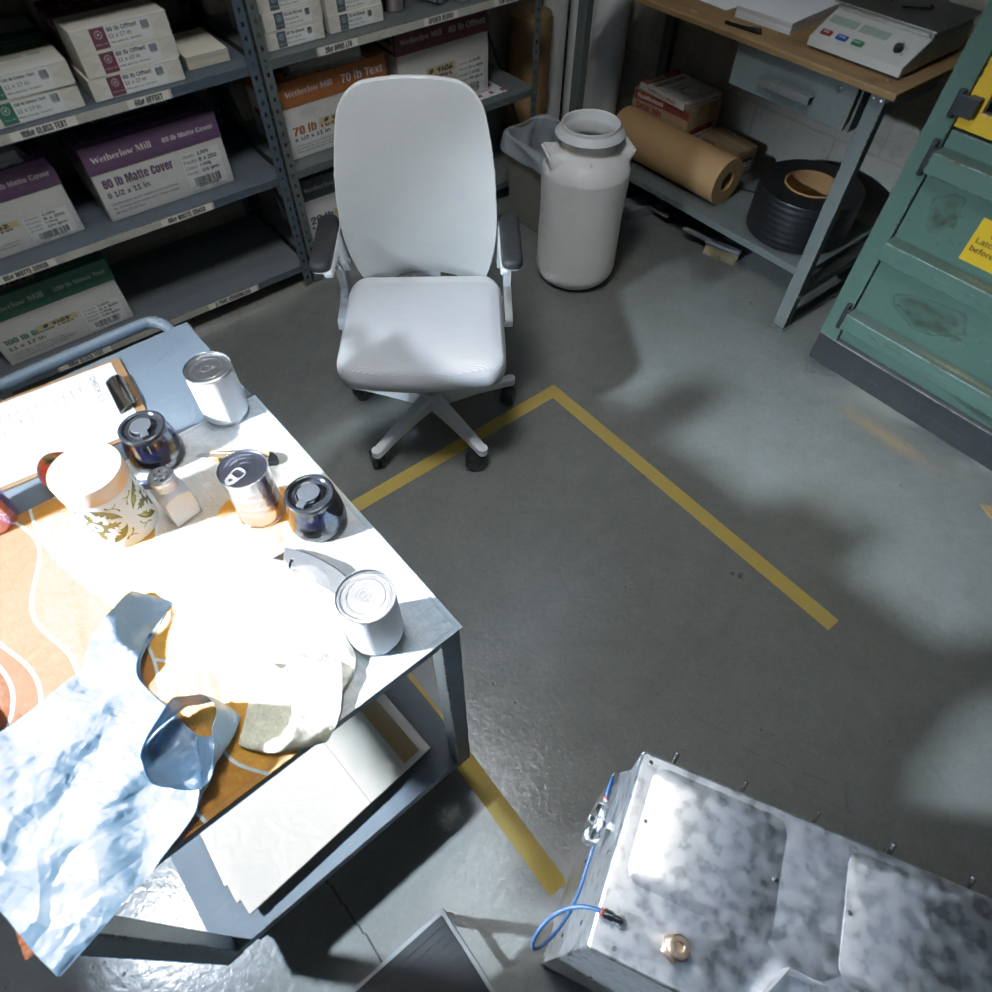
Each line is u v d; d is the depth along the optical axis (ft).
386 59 8.484
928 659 5.976
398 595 3.255
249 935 4.218
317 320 8.785
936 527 6.836
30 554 3.389
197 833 2.703
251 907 4.220
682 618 6.210
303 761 4.755
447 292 6.762
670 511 6.946
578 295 9.123
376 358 6.105
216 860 4.382
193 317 8.813
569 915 3.389
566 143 7.679
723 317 8.851
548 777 5.362
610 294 9.139
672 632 6.125
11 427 3.898
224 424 3.891
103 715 2.871
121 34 6.258
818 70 6.620
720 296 9.121
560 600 6.319
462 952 3.988
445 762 4.854
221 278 8.787
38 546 3.418
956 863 5.004
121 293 8.035
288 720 2.872
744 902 2.514
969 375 6.962
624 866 2.587
